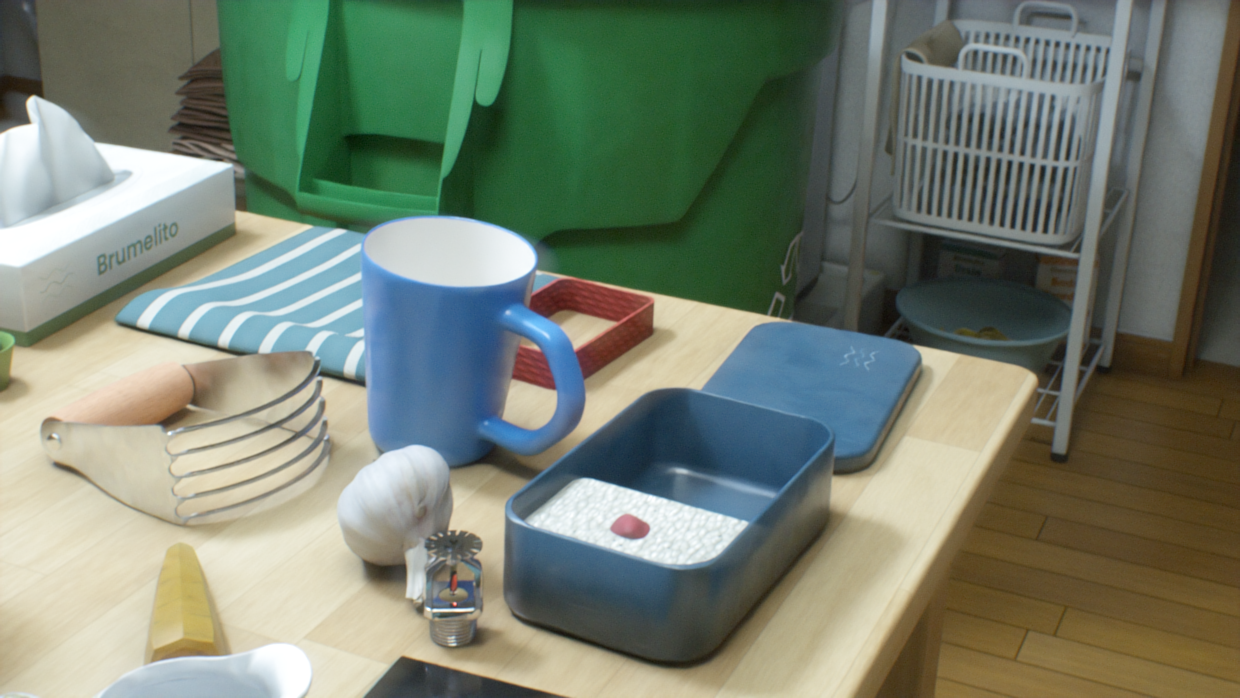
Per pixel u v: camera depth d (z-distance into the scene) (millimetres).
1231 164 4036
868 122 2495
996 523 2360
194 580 750
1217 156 2695
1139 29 2692
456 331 861
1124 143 2758
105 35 3516
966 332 2719
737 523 784
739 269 1737
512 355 896
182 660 576
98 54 3540
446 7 1527
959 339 2582
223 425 946
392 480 782
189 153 2745
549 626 764
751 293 1767
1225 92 2660
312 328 1036
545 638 761
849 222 2997
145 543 824
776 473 884
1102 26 2714
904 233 2961
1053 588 2204
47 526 836
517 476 903
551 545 748
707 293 1715
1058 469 2520
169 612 716
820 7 1689
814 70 1768
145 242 1128
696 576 726
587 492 806
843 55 2904
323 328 1064
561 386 857
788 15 1640
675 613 731
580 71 1549
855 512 881
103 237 1084
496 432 895
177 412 959
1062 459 2538
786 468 880
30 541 822
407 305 856
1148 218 2781
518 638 760
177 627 700
